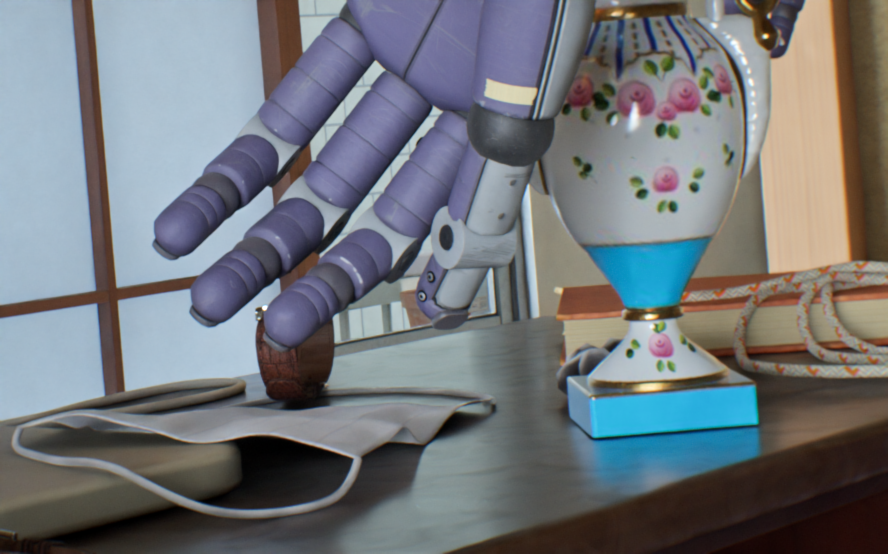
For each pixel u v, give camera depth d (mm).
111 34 1817
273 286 1938
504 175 658
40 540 597
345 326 4375
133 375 1818
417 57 681
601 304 1071
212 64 1897
